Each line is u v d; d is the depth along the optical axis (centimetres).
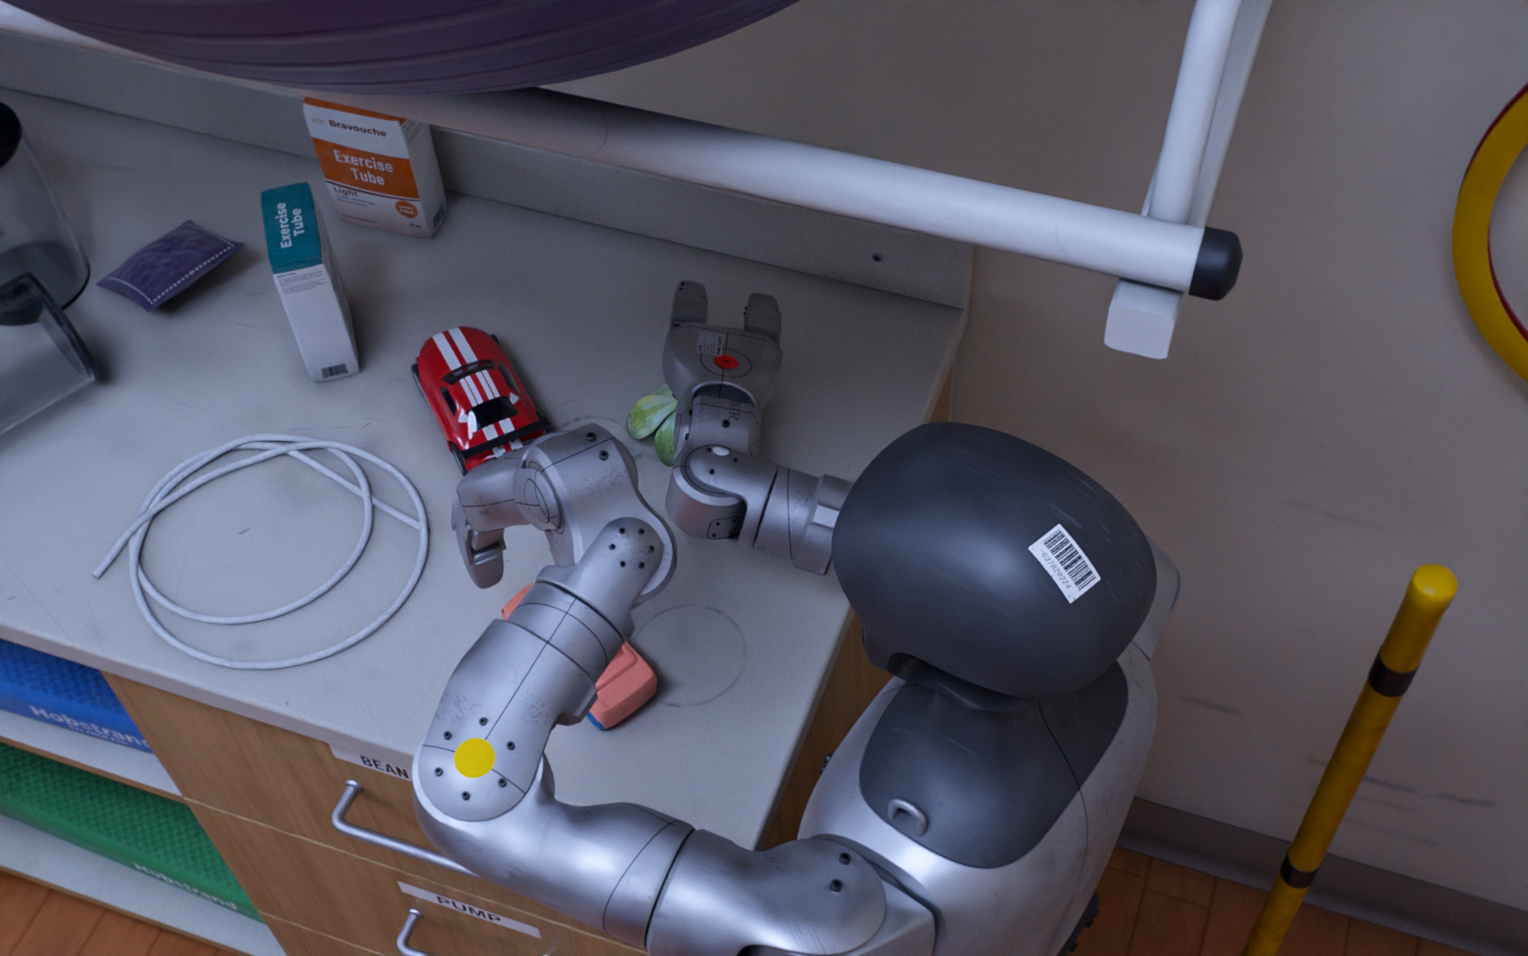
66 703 164.1
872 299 145.7
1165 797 198.0
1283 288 133.3
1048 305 143.5
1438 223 123.6
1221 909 202.2
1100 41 121.6
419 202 148.5
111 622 129.3
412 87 63.6
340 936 167.1
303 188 137.1
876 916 84.8
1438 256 125.9
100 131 162.6
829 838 89.0
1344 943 199.2
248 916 192.1
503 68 61.3
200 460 137.4
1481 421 136.8
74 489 137.0
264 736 133.1
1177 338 141.3
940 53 127.3
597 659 92.5
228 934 192.9
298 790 139.7
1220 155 73.0
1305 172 124.2
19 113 164.6
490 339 139.9
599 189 148.5
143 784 165.2
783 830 128.3
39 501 136.4
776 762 120.0
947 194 68.7
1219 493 154.3
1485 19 110.2
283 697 124.7
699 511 116.1
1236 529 157.3
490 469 101.8
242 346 145.4
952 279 142.1
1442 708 167.2
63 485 137.3
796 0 66.1
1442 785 177.1
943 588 75.2
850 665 138.1
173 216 155.3
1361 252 128.0
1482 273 120.3
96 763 166.5
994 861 86.4
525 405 135.1
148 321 147.6
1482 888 189.6
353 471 136.9
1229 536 158.4
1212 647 172.5
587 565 92.9
